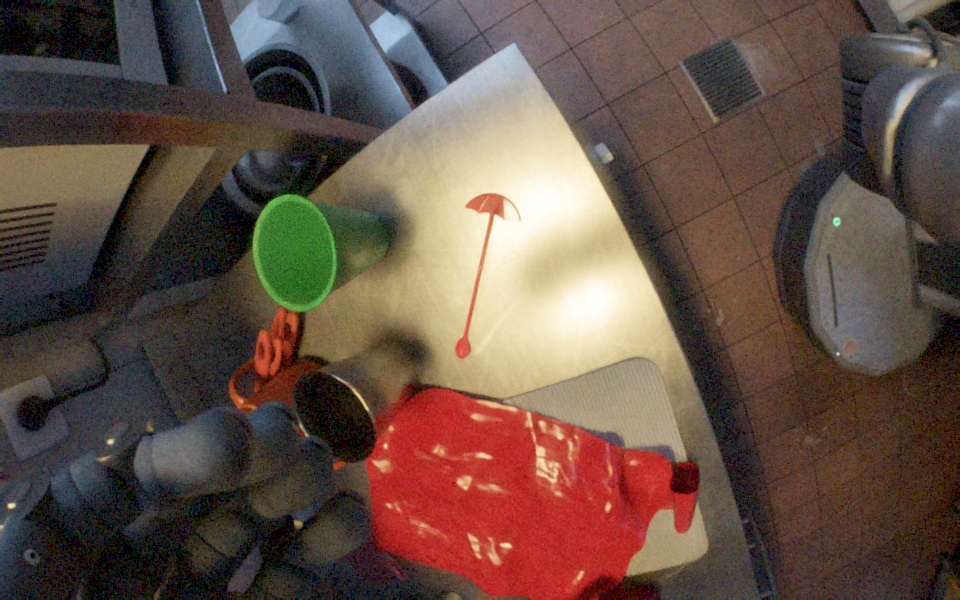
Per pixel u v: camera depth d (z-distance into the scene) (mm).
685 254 1031
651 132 994
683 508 270
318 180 707
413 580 456
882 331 652
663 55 932
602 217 294
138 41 231
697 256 1021
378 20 1007
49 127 123
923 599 766
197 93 221
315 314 401
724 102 903
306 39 657
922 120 78
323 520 90
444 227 336
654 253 1060
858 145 165
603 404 319
